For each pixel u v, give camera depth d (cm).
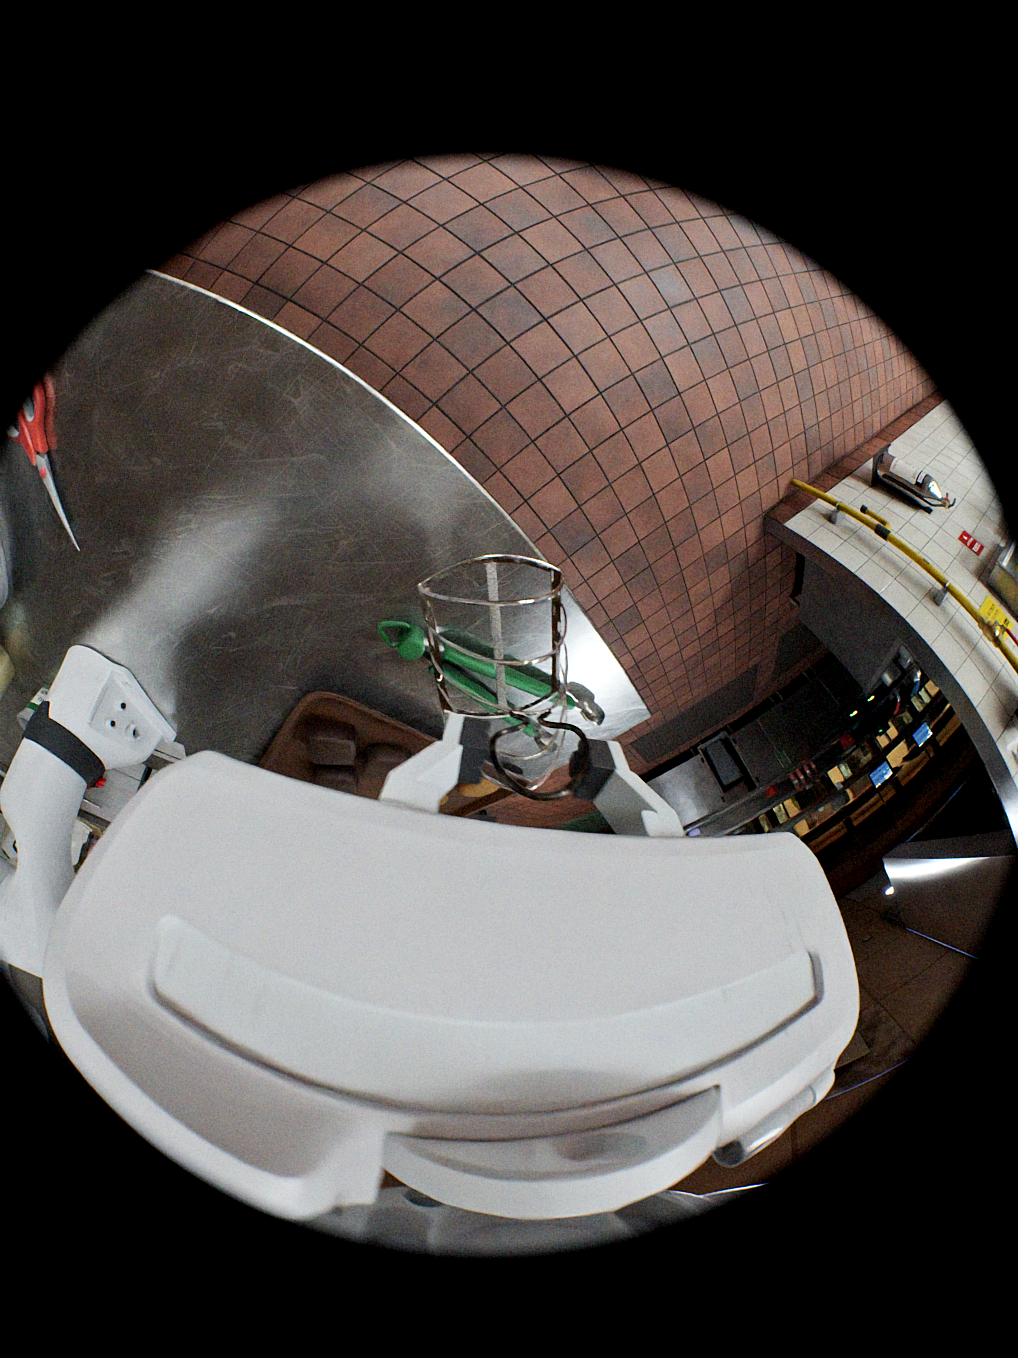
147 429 6.6
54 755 10.2
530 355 51.9
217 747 35.6
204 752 5.4
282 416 11.1
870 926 67.1
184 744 33.4
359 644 27.6
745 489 86.3
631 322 38.8
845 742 182.9
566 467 83.8
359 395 11.7
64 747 11.5
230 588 19.5
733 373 45.0
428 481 17.5
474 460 79.3
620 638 155.2
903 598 38.8
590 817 468.5
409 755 41.8
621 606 137.5
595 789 9.6
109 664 18.5
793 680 242.9
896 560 39.9
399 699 34.9
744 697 243.0
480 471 82.6
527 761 53.3
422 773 7.4
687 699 221.8
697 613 147.0
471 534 21.3
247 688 28.5
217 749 35.9
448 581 24.3
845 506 54.2
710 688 215.6
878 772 151.1
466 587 25.0
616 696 42.1
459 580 24.4
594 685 39.1
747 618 154.8
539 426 71.7
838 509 59.2
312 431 12.7
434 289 31.0
